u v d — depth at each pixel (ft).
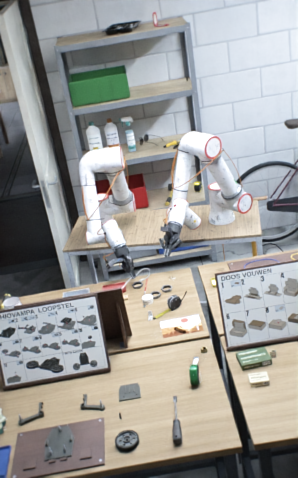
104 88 13.464
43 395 7.849
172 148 14.291
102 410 7.416
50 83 14.462
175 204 10.091
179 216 9.977
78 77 14.265
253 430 6.782
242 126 15.288
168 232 9.797
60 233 13.218
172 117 15.049
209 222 11.353
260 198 14.066
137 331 8.778
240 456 9.220
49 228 18.919
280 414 6.935
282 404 7.068
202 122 15.164
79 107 13.545
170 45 14.290
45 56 14.182
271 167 14.544
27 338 7.981
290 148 15.655
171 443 6.792
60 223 13.848
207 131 15.277
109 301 8.117
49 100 14.585
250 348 8.049
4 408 7.749
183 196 10.439
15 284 16.025
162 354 8.215
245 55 14.528
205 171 14.345
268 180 15.999
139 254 15.370
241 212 10.685
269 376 7.516
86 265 16.360
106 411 7.402
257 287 7.963
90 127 14.220
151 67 14.476
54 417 7.454
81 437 7.050
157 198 15.240
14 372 8.041
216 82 14.753
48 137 14.616
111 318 8.375
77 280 15.056
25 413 7.603
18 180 23.407
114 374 7.997
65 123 14.908
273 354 7.797
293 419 6.842
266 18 14.197
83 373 8.023
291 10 14.167
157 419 7.150
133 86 14.597
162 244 9.904
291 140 15.554
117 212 11.442
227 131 15.321
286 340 8.029
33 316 7.941
